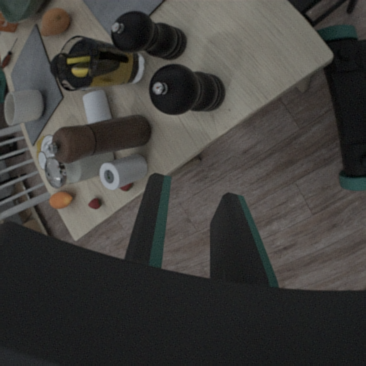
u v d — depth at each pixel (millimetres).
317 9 747
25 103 473
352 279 965
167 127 396
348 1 680
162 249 61
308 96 895
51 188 619
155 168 429
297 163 994
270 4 265
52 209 2043
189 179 1273
